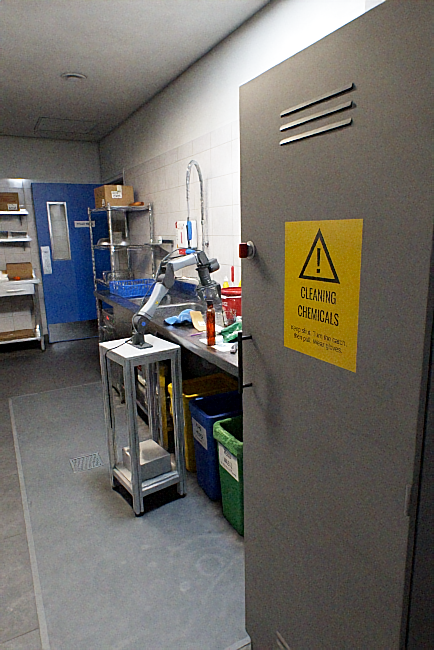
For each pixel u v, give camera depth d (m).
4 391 4.041
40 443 3.022
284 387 1.095
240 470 1.960
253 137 1.082
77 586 1.795
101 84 3.496
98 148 5.730
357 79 0.774
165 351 2.153
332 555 1.004
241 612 1.655
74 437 3.099
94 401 3.748
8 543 2.056
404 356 0.757
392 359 0.781
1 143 5.209
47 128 4.908
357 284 0.833
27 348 5.531
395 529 0.823
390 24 0.702
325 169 0.873
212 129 2.985
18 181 5.365
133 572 1.861
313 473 1.031
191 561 1.915
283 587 1.219
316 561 1.063
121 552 1.979
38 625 1.622
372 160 0.767
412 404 0.754
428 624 0.884
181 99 3.359
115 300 3.468
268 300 1.111
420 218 0.696
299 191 0.952
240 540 2.037
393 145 0.724
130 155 4.626
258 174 1.083
